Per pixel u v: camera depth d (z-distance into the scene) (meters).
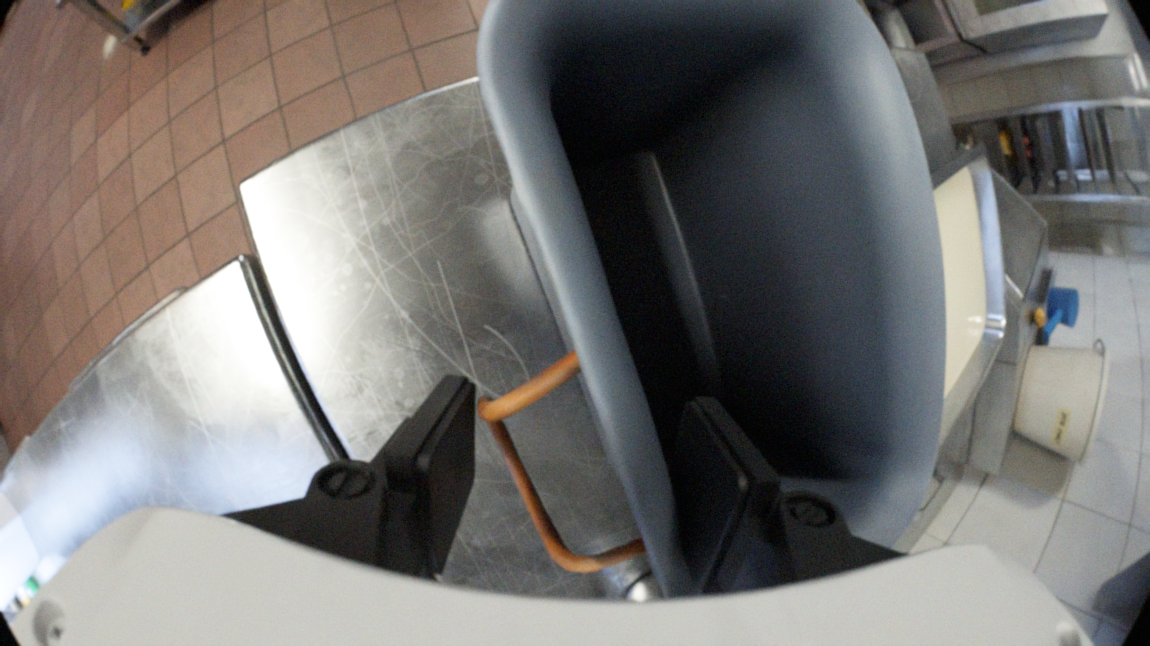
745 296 0.186
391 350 0.184
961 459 0.440
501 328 0.198
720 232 0.184
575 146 0.153
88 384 0.118
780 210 0.143
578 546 0.225
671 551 0.075
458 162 0.183
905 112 0.085
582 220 0.068
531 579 0.219
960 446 0.425
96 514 0.116
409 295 0.183
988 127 1.145
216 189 0.784
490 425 0.107
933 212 0.092
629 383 0.071
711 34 0.085
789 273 0.152
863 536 0.117
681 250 0.216
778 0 0.075
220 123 0.755
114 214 0.644
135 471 0.135
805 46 0.094
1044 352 0.331
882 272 0.111
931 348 0.105
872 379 0.127
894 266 0.106
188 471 0.150
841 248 0.123
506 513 0.209
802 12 0.080
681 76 0.109
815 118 0.110
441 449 0.066
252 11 0.710
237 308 0.157
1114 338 0.300
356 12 0.829
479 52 0.052
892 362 0.117
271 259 0.160
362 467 0.055
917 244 0.098
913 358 0.111
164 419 0.144
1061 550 0.175
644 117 0.140
